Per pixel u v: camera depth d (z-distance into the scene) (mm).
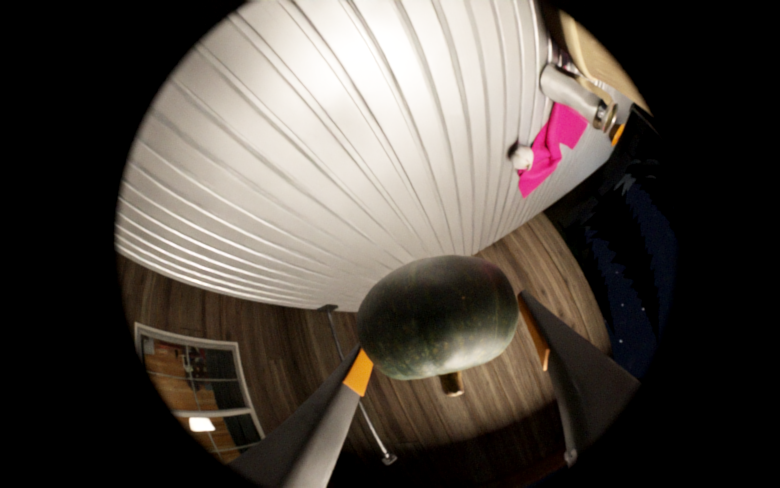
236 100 76
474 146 233
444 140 222
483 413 585
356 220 282
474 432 544
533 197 487
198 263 182
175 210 102
